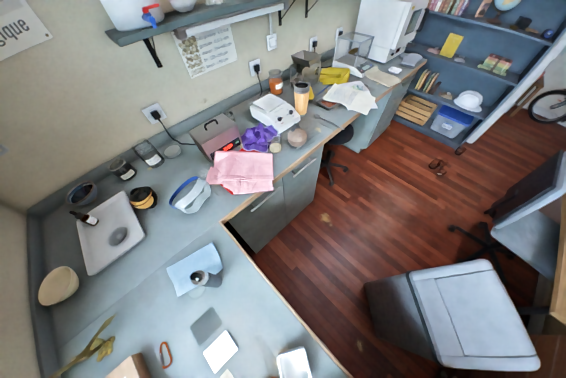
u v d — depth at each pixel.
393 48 1.257
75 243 0.641
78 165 0.733
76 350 0.451
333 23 1.291
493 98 1.674
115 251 0.615
